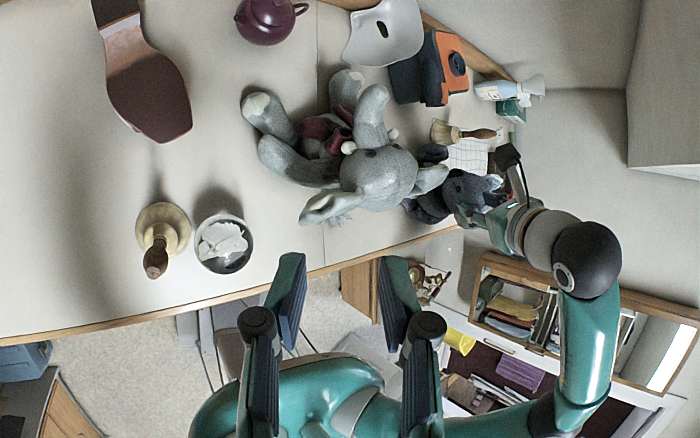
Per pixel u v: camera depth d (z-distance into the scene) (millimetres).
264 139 307
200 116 304
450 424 376
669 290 452
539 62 575
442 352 2945
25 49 112
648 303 493
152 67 204
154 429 989
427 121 584
